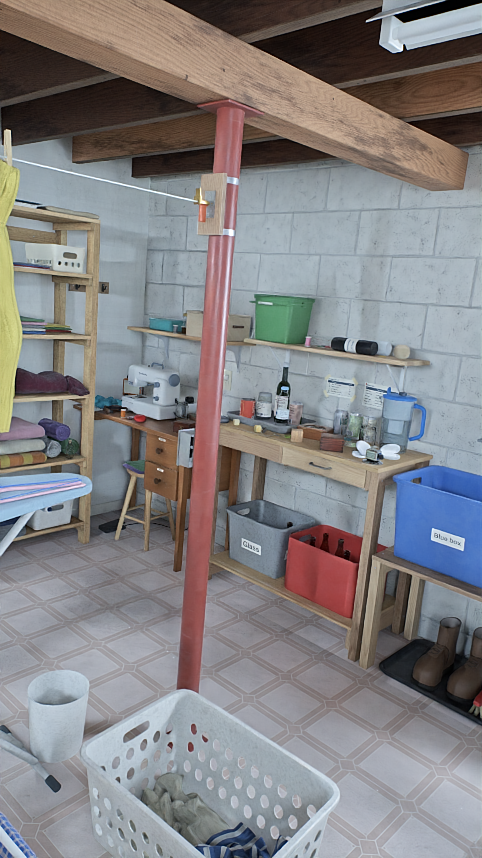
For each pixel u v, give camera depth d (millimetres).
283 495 3496
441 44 1714
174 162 3626
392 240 2907
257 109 1764
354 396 3118
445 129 2552
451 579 2443
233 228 1823
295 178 3243
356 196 3012
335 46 1930
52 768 2020
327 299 3176
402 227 2868
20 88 2383
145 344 4186
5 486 1781
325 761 2147
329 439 2750
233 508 3340
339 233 3095
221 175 1751
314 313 3237
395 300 2923
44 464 3428
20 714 2251
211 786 1998
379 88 2287
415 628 2977
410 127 2295
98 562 3502
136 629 2855
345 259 3084
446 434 2816
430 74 2157
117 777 2004
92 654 2639
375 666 2729
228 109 1743
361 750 2215
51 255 3274
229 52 1646
